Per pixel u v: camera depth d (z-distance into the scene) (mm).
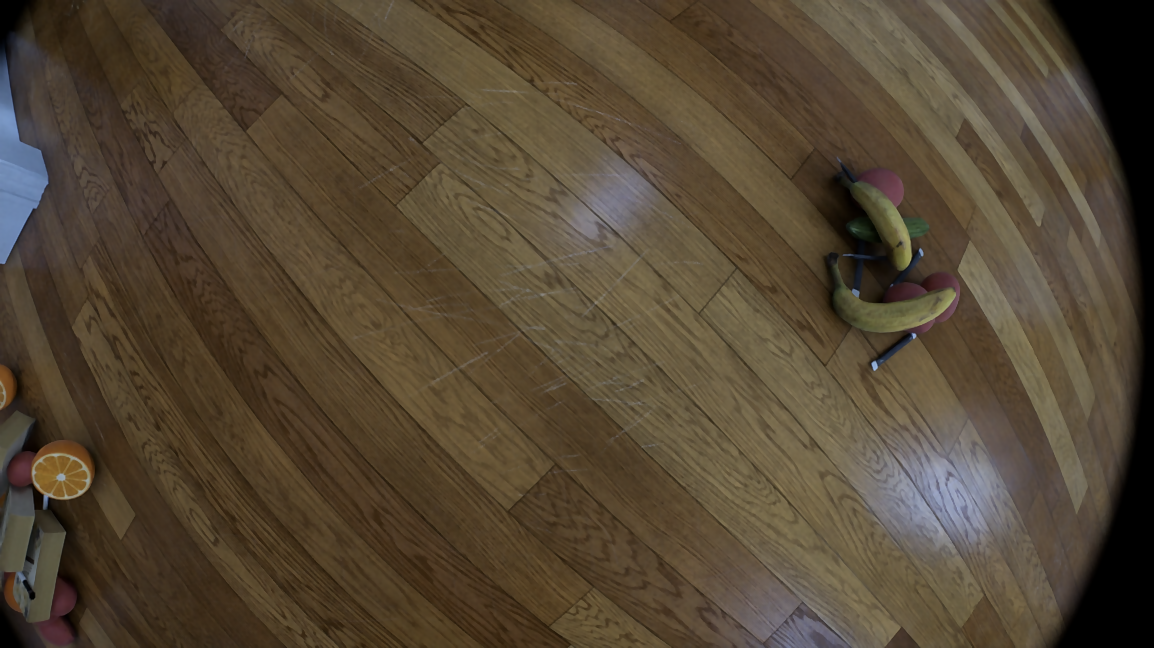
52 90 457
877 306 369
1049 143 450
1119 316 421
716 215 427
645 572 396
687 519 400
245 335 416
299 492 401
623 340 416
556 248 424
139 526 393
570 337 416
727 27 451
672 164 432
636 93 440
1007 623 374
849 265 424
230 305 419
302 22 452
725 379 413
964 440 405
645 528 400
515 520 401
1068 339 417
